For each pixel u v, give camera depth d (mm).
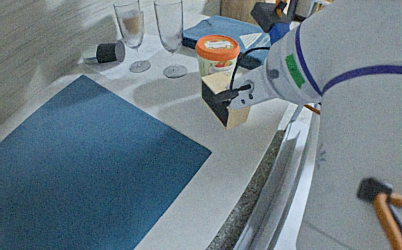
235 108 306
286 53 179
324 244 86
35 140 410
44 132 426
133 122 436
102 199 323
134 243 277
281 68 186
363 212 73
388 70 78
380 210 59
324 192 101
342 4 110
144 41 697
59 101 498
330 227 87
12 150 391
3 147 397
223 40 459
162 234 290
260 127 423
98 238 278
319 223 96
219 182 347
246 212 1018
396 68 75
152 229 296
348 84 101
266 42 607
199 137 411
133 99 491
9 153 385
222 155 382
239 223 981
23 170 355
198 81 527
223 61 430
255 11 221
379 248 61
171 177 351
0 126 453
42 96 527
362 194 70
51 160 374
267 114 447
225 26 686
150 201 323
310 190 122
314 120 536
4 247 243
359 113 90
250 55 536
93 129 427
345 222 80
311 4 2294
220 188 340
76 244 268
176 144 396
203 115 449
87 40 622
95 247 268
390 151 71
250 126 425
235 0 1146
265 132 414
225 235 944
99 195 328
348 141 93
